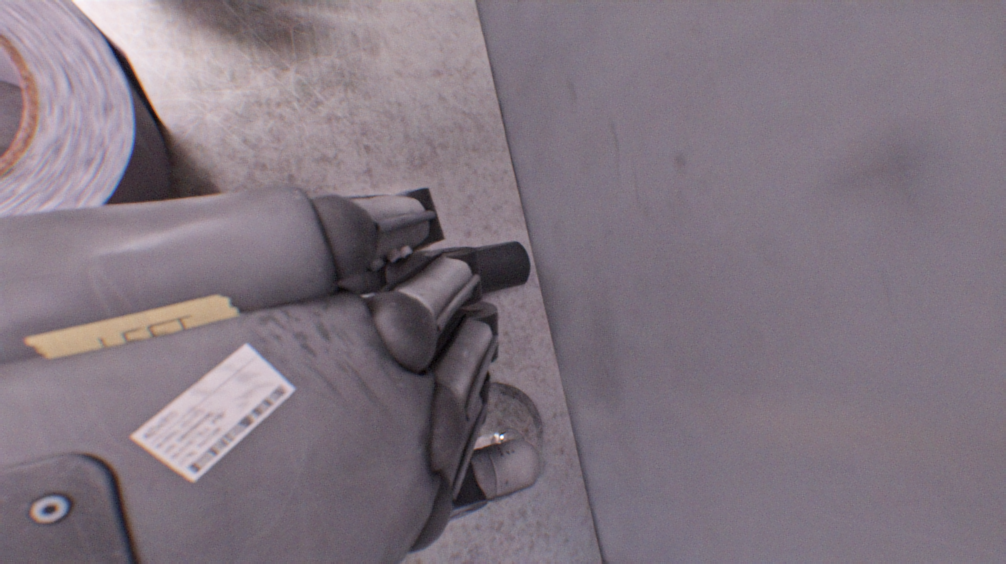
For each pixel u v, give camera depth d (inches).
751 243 6.09
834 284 5.26
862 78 4.70
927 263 4.48
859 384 5.20
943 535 4.73
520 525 9.67
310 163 8.79
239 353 2.12
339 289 2.68
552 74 9.40
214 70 8.23
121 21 7.65
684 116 6.70
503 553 9.38
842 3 4.74
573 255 9.81
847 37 4.75
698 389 7.33
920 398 4.71
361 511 2.52
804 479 5.98
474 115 10.87
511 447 5.05
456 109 10.65
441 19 10.87
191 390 1.98
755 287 6.15
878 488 5.21
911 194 4.50
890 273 4.76
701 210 6.71
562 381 11.10
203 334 2.11
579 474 10.62
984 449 4.33
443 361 3.67
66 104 5.64
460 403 3.22
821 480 5.78
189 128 7.88
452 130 10.49
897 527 5.10
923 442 4.75
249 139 8.32
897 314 4.77
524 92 10.46
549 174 10.11
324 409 2.28
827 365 5.48
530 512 9.84
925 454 4.75
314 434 2.26
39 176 5.40
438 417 2.96
